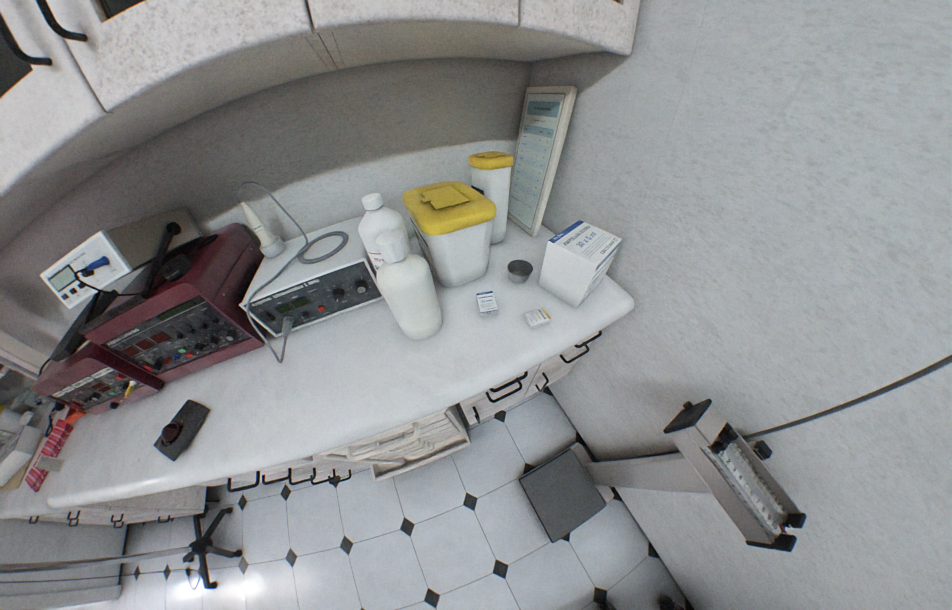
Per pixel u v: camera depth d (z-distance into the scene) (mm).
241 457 265
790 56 96
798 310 187
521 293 536
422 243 544
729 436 260
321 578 535
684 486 349
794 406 195
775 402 226
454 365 411
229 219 430
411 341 452
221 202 395
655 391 505
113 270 178
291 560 564
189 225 354
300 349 438
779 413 219
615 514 719
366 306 527
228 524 602
